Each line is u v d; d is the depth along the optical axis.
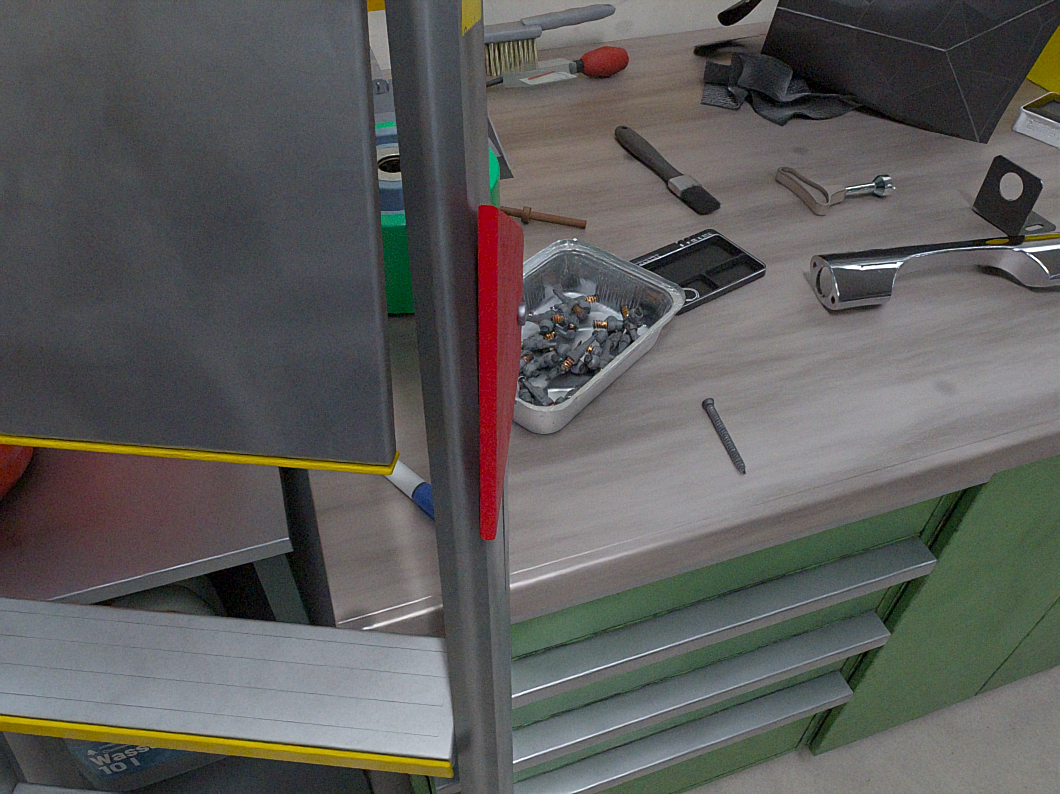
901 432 0.693
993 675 1.292
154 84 0.291
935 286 0.841
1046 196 0.970
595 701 0.892
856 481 0.654
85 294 0.337
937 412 0.710
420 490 0.621
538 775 0.985
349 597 0.574
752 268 0.856
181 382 0.355
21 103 0.299
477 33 0.318
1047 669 1.468
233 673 0.516
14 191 0.317
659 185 0.980
